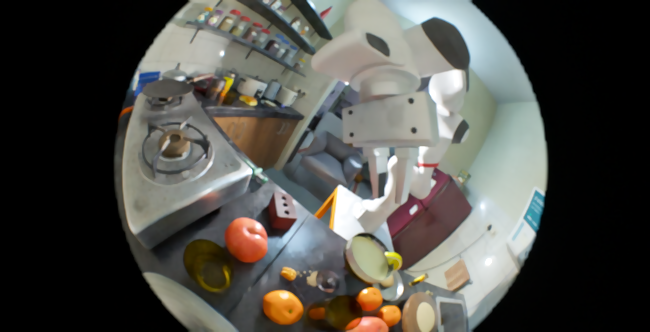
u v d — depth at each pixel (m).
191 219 0.149
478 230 0.671
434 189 1.024
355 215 0.730
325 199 2.122
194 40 0.293
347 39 0.078
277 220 0.299
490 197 0.703
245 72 0.996
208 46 0.450
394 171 0.622
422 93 0.097
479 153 1.135
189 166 0.159
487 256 0.389
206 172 0.197
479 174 1.014
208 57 0.531
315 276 0.257
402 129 0.120
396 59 0.098
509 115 0.547
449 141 0.451
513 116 0.461
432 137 0.101
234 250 0.164
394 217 1.380
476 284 0.298
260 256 0.187
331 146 2.266
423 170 0.544
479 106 0.997
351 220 0.690
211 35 0.389
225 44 0.571
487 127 1.013
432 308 0.207
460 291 0.394
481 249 0.505
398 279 0.348
